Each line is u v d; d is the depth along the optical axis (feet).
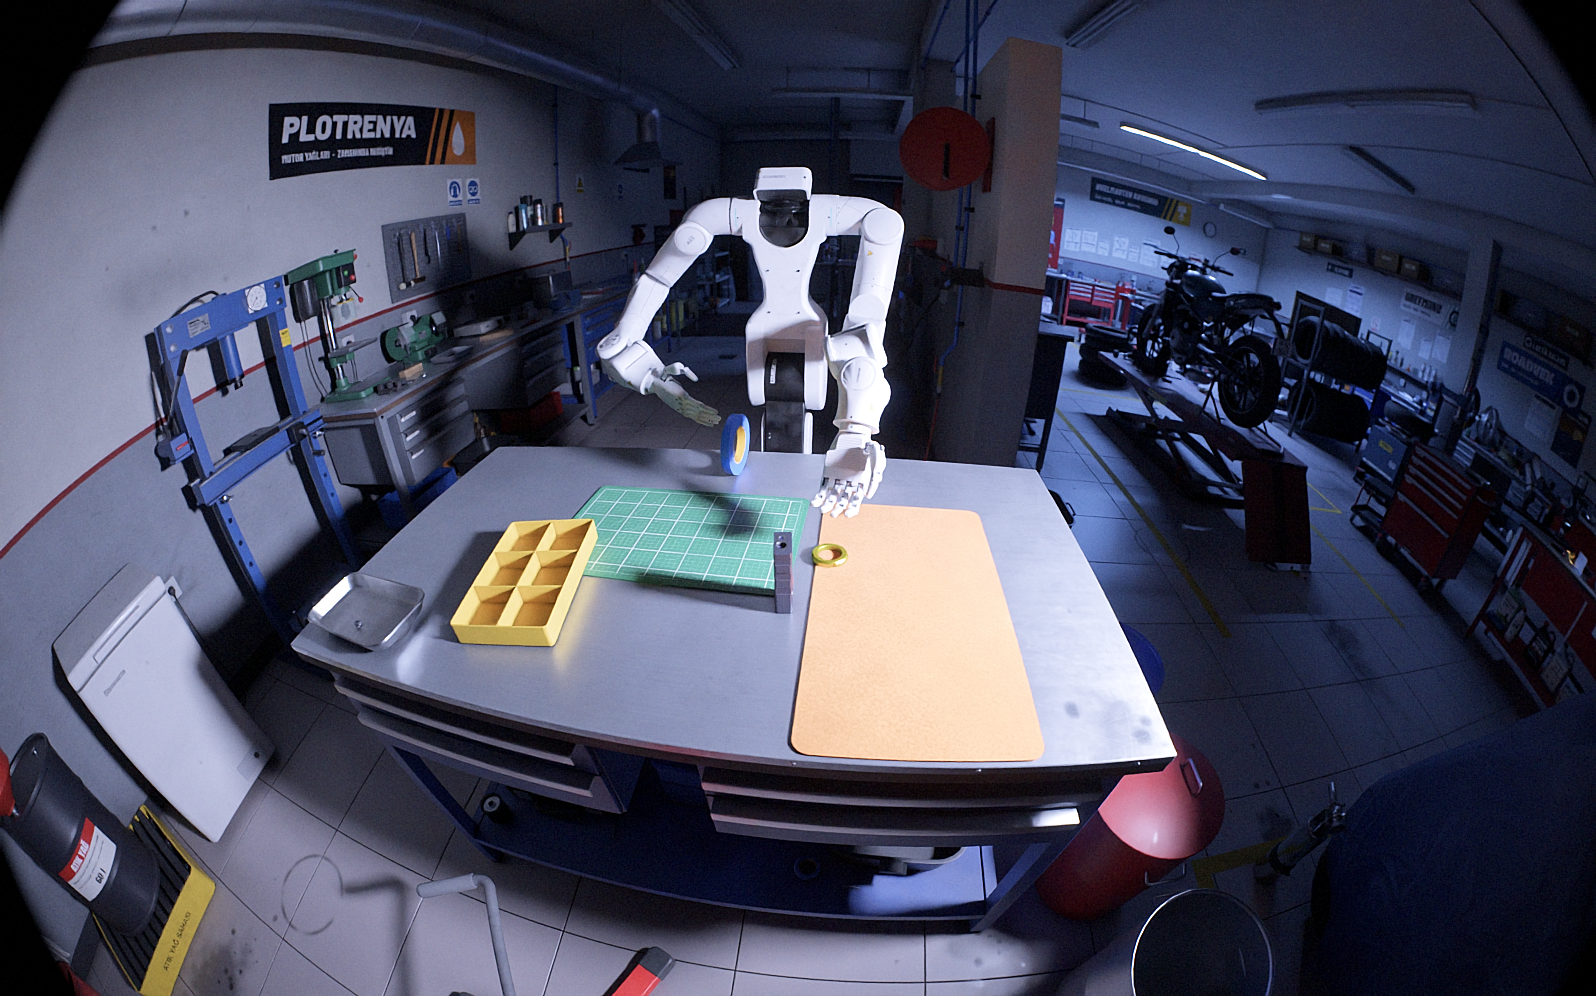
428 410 6.498
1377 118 5.159
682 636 2.377
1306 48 4.446
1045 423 10.039
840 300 19.883
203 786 2.536
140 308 2.194
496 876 3.532
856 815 2.211
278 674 4.860
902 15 9.356
